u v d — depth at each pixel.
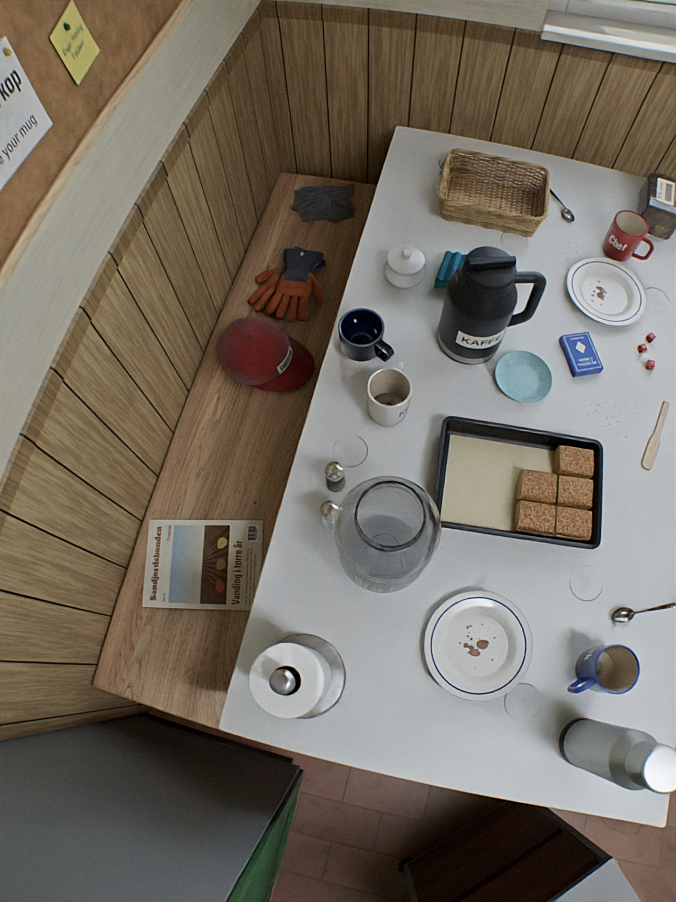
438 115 1.430
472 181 1.299
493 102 1.344
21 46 0.592
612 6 1.095
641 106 1.226
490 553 0.998
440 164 1.334
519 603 0.965
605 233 1.245
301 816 1.478
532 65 1.214
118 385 1.091
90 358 0.967
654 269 1.206
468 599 0.954
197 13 0.964
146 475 1.314
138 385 1.175
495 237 1.244
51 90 0.660
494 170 1.268
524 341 1.145
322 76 1.394
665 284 1.190
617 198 1.286
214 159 1.239
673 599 0.951
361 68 1.345
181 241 1.199
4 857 0.523
